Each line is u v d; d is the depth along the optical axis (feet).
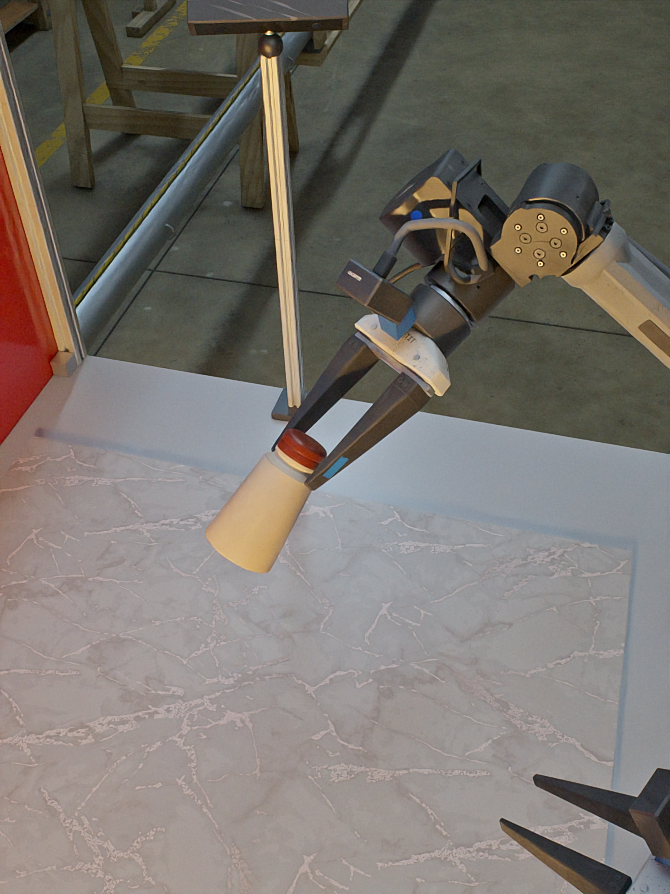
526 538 4.096
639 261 2.407
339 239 10.039
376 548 4.078
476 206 2.417
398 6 14.520
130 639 3.785
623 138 11.426
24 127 4.169
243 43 9.541
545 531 4.130
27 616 3.875
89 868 3.155
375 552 4.063
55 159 11.415
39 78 13.031
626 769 3.357
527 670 3.640
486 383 8.369
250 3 3.392
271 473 2.494
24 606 3.911
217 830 3.234
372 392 8.323
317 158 11.271
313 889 3.090
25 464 4.488
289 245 4.041
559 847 2.420
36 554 4.102
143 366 4.983
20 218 4.430
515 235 2.337
